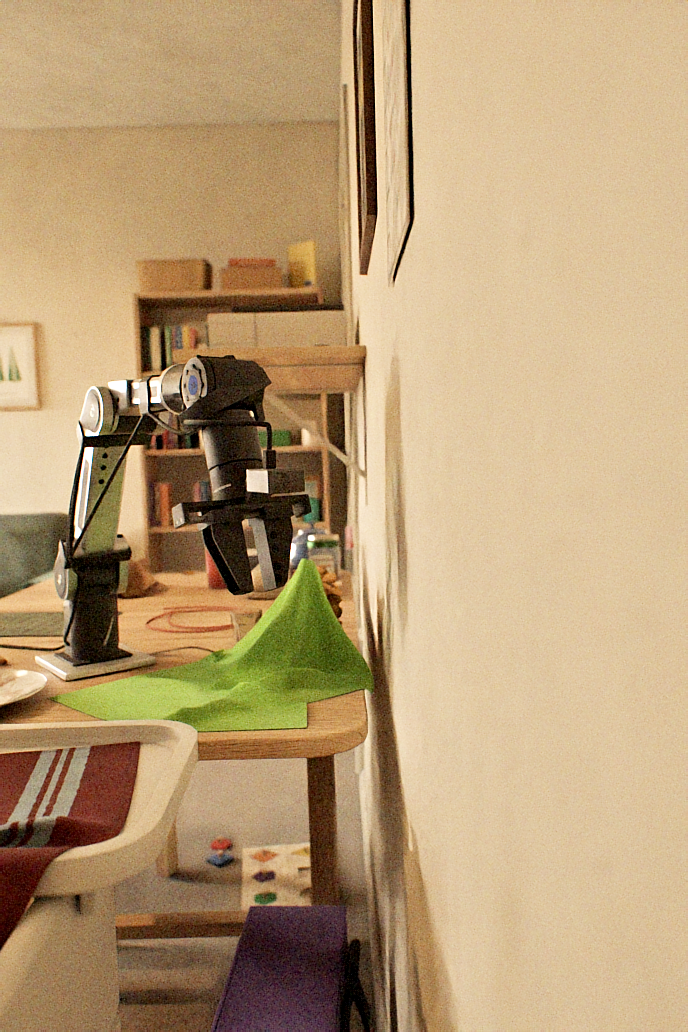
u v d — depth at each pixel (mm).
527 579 249
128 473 3743
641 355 151
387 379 886
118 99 3357
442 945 504
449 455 414
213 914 1572
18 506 3749
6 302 3681
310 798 1394
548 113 210
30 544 3455
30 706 1011
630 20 152
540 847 241
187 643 1329
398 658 832
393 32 623
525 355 243
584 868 197
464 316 354
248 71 3145
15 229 3658
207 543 814
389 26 660
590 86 176
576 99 186
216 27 2816
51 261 3670
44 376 3707
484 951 347
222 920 1551
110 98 3346
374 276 1099
